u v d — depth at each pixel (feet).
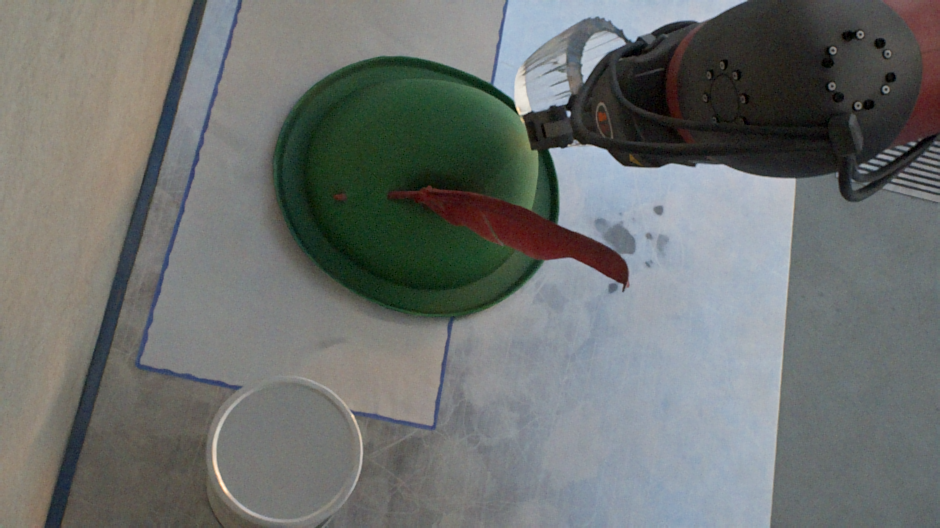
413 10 3.963
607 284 3.768
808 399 6.873
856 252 7.234
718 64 2.165
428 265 3.545
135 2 2.870
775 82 2.054
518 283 3.692
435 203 3.377
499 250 3.601
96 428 3.365
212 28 3.823
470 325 3.648
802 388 6.889
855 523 6.680
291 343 3.534
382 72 3.849
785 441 6.767
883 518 6.717
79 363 3.263
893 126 2.088
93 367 3.522
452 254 3.514
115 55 2.771
